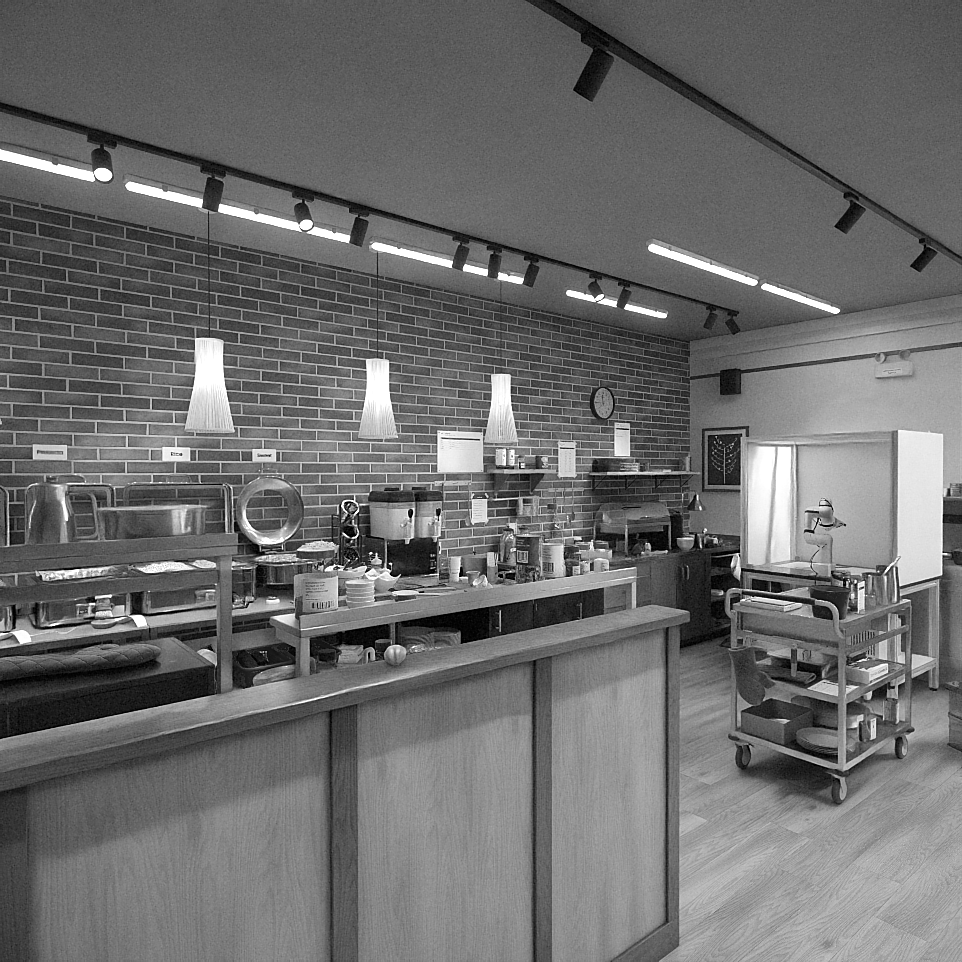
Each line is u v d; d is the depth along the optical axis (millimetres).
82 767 1084
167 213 3486
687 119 2566
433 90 2368
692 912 2355
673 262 4317
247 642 4012
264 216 3424
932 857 2688
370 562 4404
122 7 1943
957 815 3016
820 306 5241
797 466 5540
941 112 2519
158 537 1299
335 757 1402
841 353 5772
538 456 5400
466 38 2085
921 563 4495
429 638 4148
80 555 1211
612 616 2089
